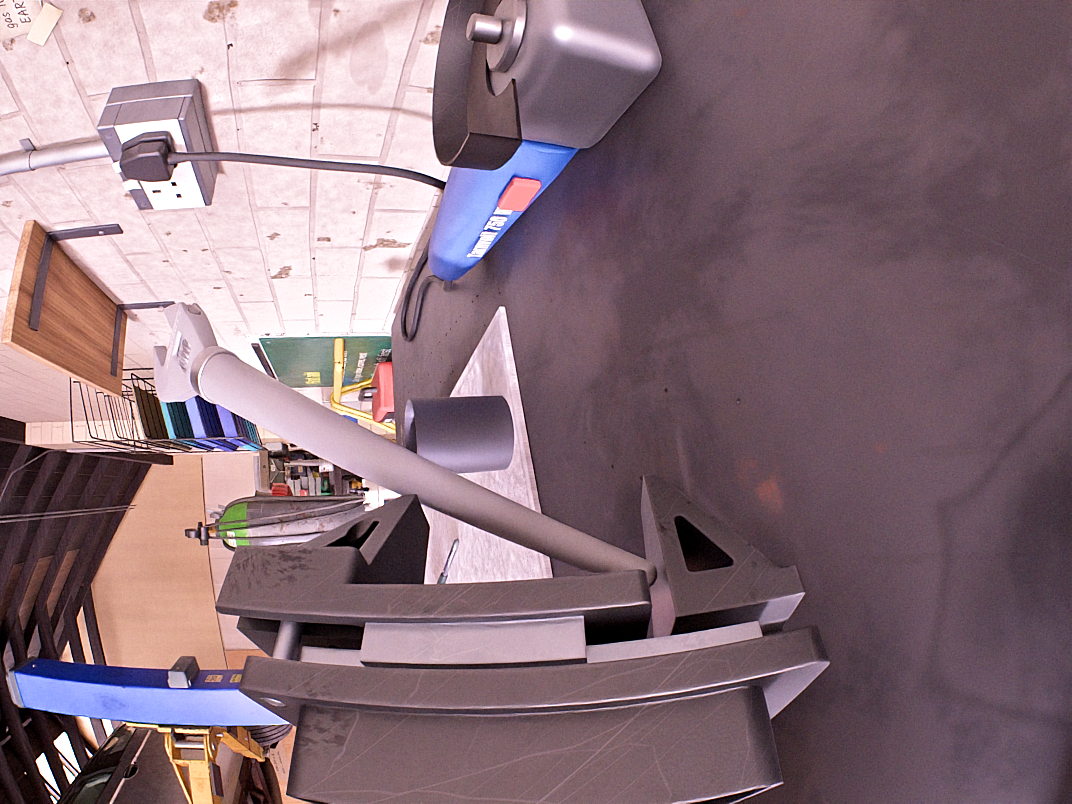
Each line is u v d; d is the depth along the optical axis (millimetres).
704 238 169
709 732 63
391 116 411
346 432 156
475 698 70
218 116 350
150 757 1755
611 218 226
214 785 1289
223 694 1545
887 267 104
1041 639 59
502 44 172
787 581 103
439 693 71
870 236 107
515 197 256
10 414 1398
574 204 259
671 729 65
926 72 80
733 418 161
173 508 4133
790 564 136
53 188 346
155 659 3728
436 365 579
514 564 348
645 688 68
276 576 90
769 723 64
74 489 2698
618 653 81
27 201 343
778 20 119
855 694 107
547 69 169
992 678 69
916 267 96
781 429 142
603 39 158
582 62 165
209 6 229
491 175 251
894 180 97
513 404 339
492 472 385
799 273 132
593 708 69
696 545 123
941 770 74
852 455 117
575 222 259
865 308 112
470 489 138
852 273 114
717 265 164
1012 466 74
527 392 327
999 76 61
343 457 154
